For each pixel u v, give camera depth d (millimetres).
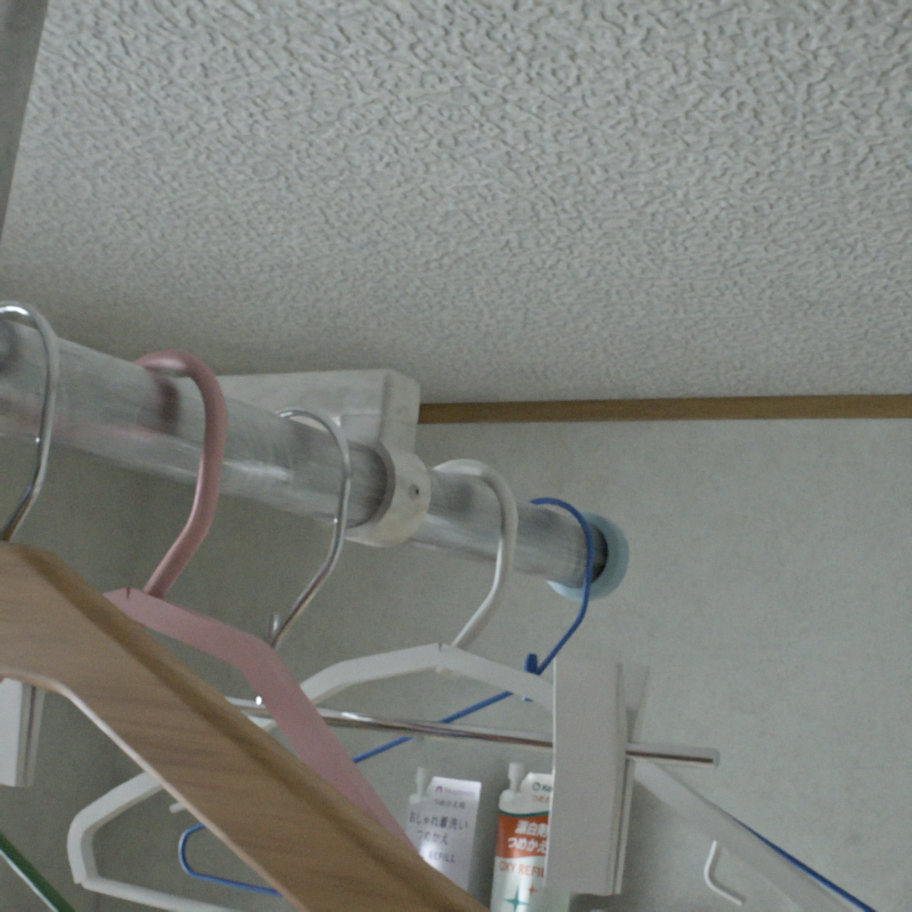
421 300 1691
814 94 1026
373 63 1057
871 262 1381
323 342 1940
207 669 2410
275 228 1473
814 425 1956
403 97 1115
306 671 2307
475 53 1024
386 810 405
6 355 396
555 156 1207
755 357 1788
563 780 446
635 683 455
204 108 1169
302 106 1150
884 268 1393
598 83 1053
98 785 2454
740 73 1008
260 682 427
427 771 2046
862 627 1871
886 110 1035
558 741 448
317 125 1188
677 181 1233
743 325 1653
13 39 736
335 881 315
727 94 1046
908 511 1867
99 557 2465
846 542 1903
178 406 458
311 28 1006
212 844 2341
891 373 1789
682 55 991
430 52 1029
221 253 1576
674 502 2041
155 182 1361
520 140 1180
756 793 1901
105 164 1321
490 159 1229
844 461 1925
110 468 2487
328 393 577
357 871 312
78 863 698
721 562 1989
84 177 1361
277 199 1383
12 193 1423
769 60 981
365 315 1782
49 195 1422
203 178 1340
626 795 443
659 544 2041
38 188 1402
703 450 2033
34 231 1548
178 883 2363
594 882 436
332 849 316
